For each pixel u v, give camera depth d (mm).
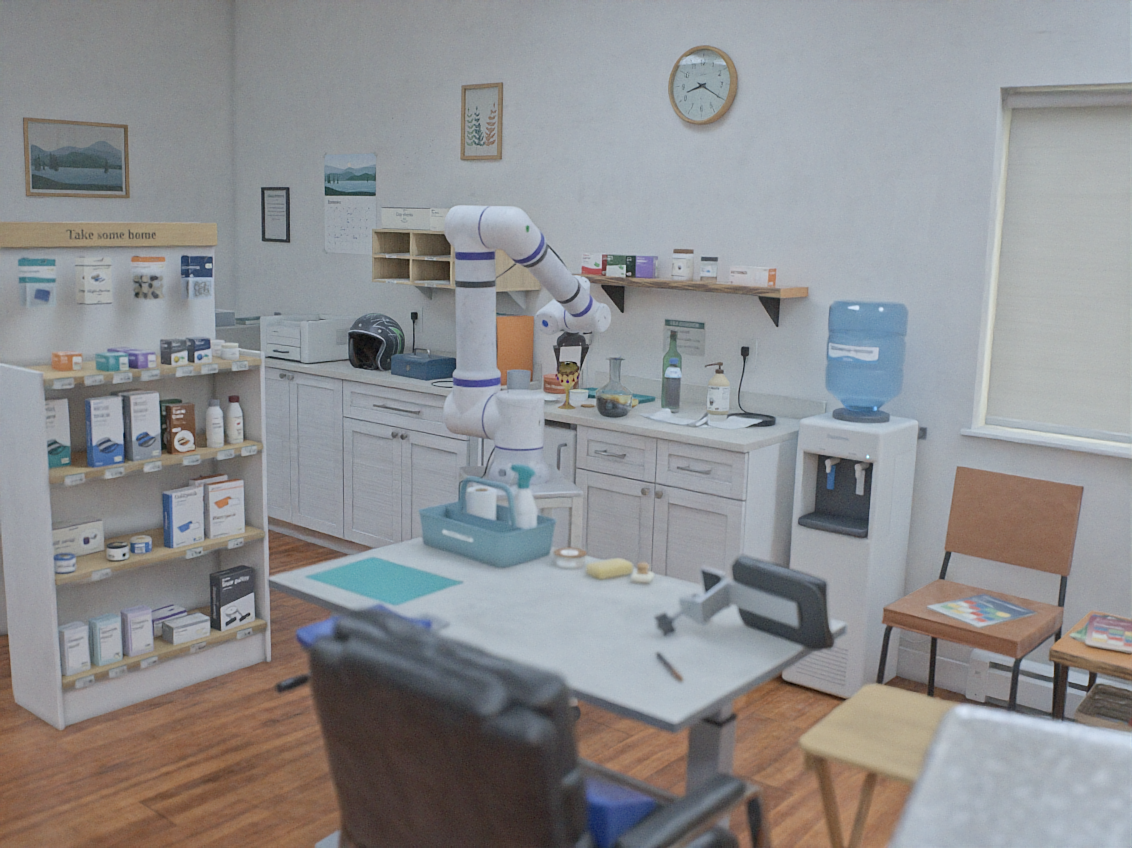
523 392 3692
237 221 6435
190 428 3816
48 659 3537
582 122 4816
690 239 4548
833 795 2242
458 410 3746
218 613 4012
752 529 3937
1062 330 3763
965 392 3915
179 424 3784
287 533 5817
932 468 4023
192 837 2970
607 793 2102
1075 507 3568
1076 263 3709
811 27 4109
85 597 3883
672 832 1782
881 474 3777
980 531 3760
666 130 4556
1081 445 3677
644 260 4529
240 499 4014
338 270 5928
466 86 5186
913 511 4088
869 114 4011
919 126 3902
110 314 3819
